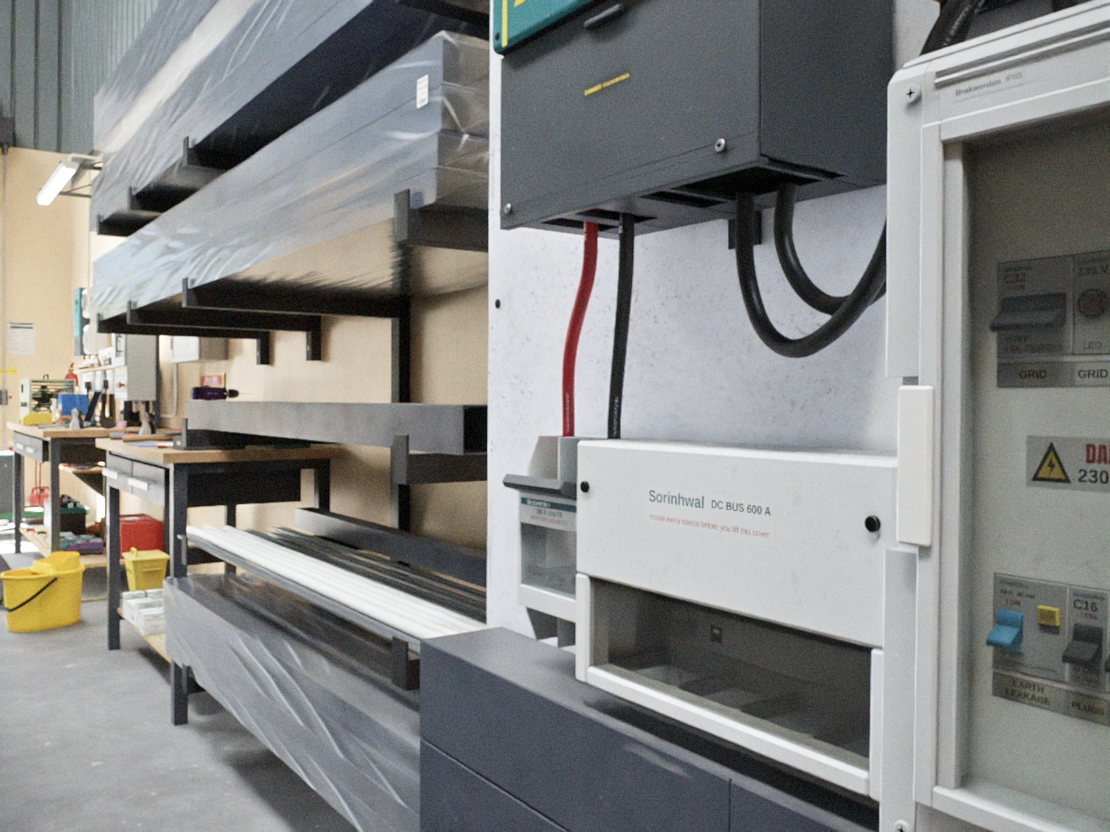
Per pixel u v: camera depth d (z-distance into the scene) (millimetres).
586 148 659
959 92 435
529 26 701
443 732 914
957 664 437
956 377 435
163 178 2961
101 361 6011
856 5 579
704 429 759
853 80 578
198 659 2549
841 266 649
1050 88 401
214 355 4551
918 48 599
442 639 953
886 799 468
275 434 2135
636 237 827
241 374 4407
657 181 599
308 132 1896
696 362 766
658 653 784
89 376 6197
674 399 787
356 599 1839
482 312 2622
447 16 1573
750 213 632
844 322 544
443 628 1611
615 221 737
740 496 600
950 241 437
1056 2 481
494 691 837
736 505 602
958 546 436
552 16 678
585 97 660
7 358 8297
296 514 3022
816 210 666
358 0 1683
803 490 558
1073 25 393
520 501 845
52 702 3281
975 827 429
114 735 2968
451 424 1478
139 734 2980
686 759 637
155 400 5255
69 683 3503
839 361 651
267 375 4104
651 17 603
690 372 772
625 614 771
